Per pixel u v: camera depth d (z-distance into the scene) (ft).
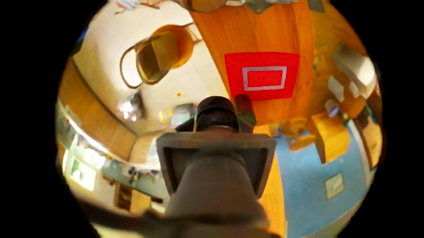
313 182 4.412
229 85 1.462
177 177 0.328
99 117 4.337
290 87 1.410
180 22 2.393
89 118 3.445
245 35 0.922
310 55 0.940
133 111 4.771
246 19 0.763
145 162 5.478
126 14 1.382
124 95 4.606
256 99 1.643
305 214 3.351
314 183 4.332
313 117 5.780
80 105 2.623
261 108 1.811
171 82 4.349
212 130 0.526
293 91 1.476
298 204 4.063
